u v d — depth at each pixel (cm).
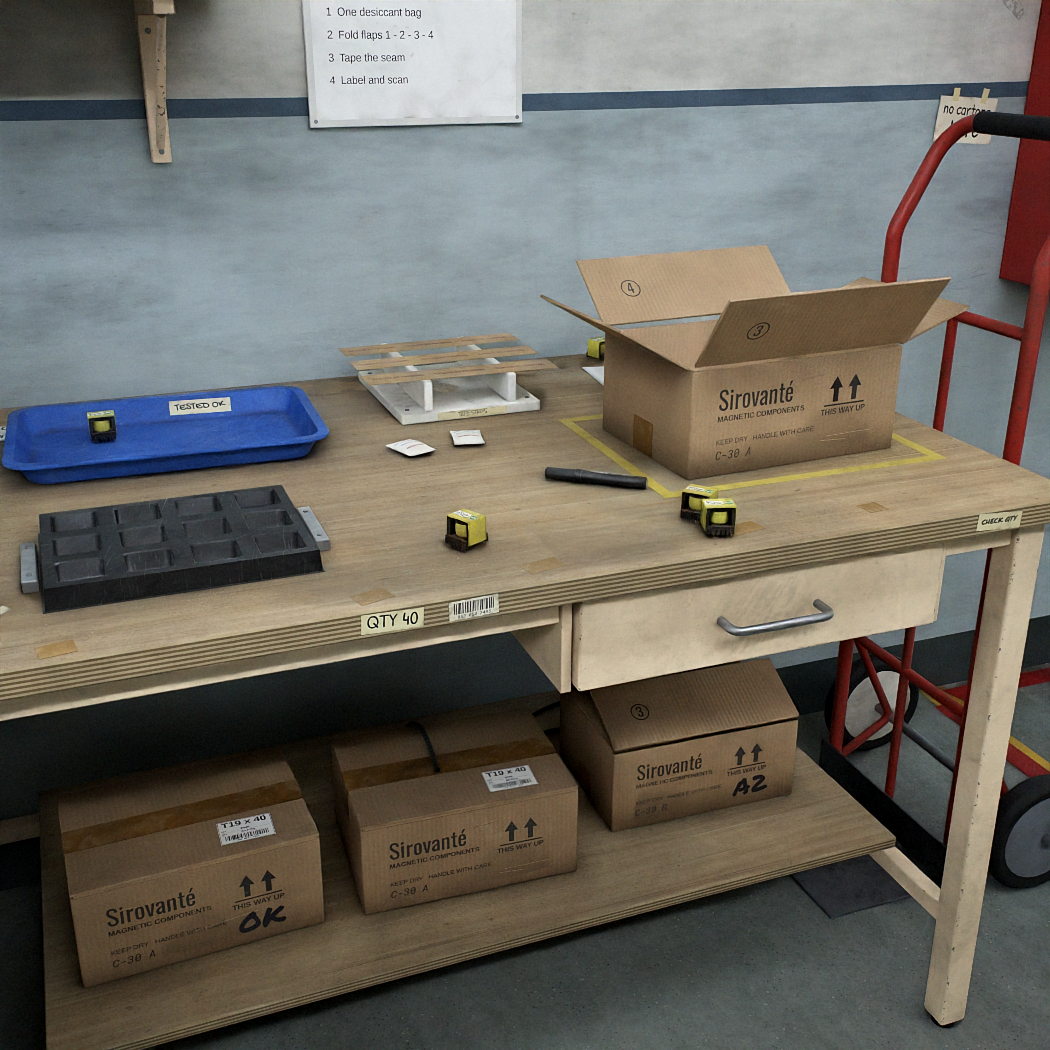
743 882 173.0
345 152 179.4
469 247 191.1
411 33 176.2
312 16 170.7
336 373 190.4
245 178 175.7
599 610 126.2
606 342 160.0
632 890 169.7
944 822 217.9
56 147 165.7
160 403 166.3
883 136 210.9
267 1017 175.1
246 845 156.1
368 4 172.8
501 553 126.3
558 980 181.8
